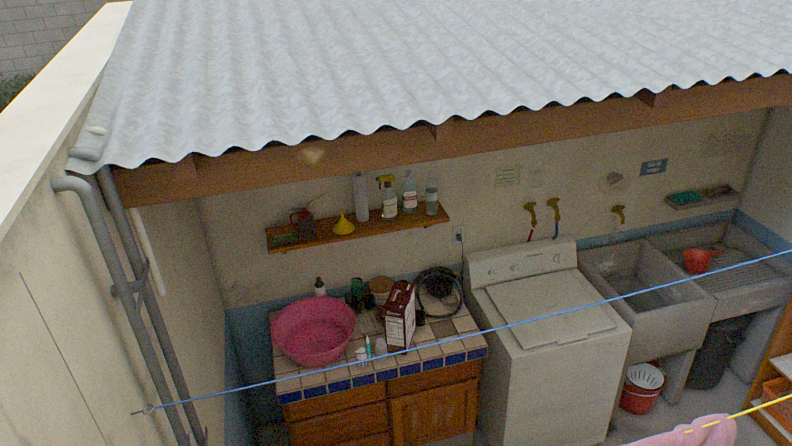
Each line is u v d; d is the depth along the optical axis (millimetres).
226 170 1252
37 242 860
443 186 2815
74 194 1050
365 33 1600
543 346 2611
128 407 1142
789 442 3023
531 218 3077
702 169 3227
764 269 3158
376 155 1331
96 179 1187
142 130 1175
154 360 1197
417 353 2634
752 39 1546
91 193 978
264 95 1266
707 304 2869
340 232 2589
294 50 1529
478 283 2977
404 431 2883
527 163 2879
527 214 3054
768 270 3154
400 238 2911
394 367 2568
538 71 1374
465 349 2645
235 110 1211
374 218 2701
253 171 1270
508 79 1352
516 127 1394
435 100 1242
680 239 3412
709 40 1519
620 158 3024
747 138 3195
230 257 2701
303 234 2550
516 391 2690
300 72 1396
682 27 1607
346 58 1445
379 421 2780
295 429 2648
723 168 3268
